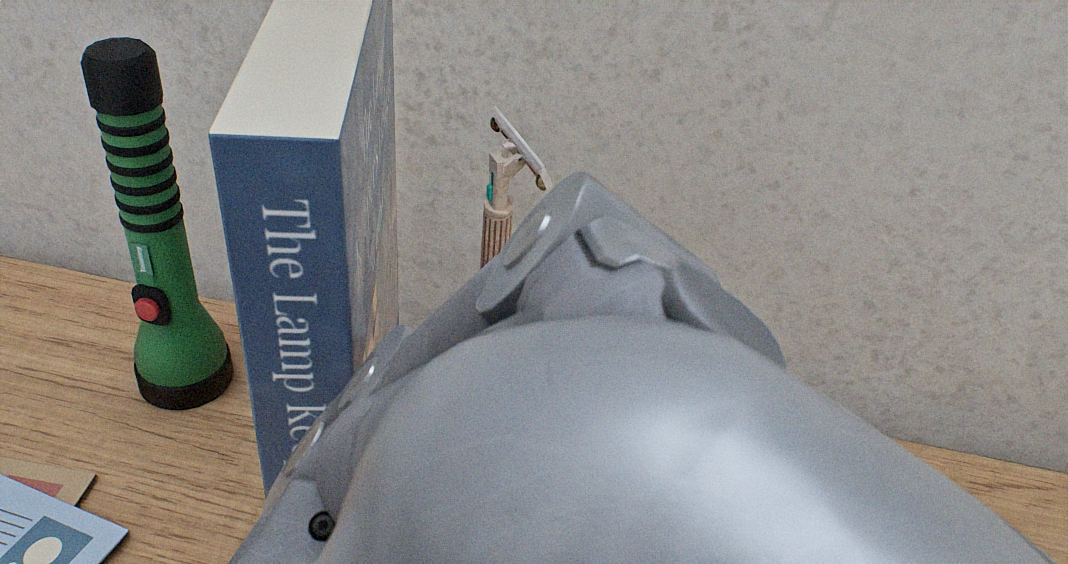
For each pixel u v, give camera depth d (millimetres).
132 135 306
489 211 305
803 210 361
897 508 51
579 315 70
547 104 359
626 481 51
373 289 245
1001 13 303
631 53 339
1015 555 54
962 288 366
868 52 320
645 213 378
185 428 366
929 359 389
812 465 53
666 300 67
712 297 69
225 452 358
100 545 315
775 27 322
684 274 69
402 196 401
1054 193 335
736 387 57
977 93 320
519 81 356
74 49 394
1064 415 391
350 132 183
